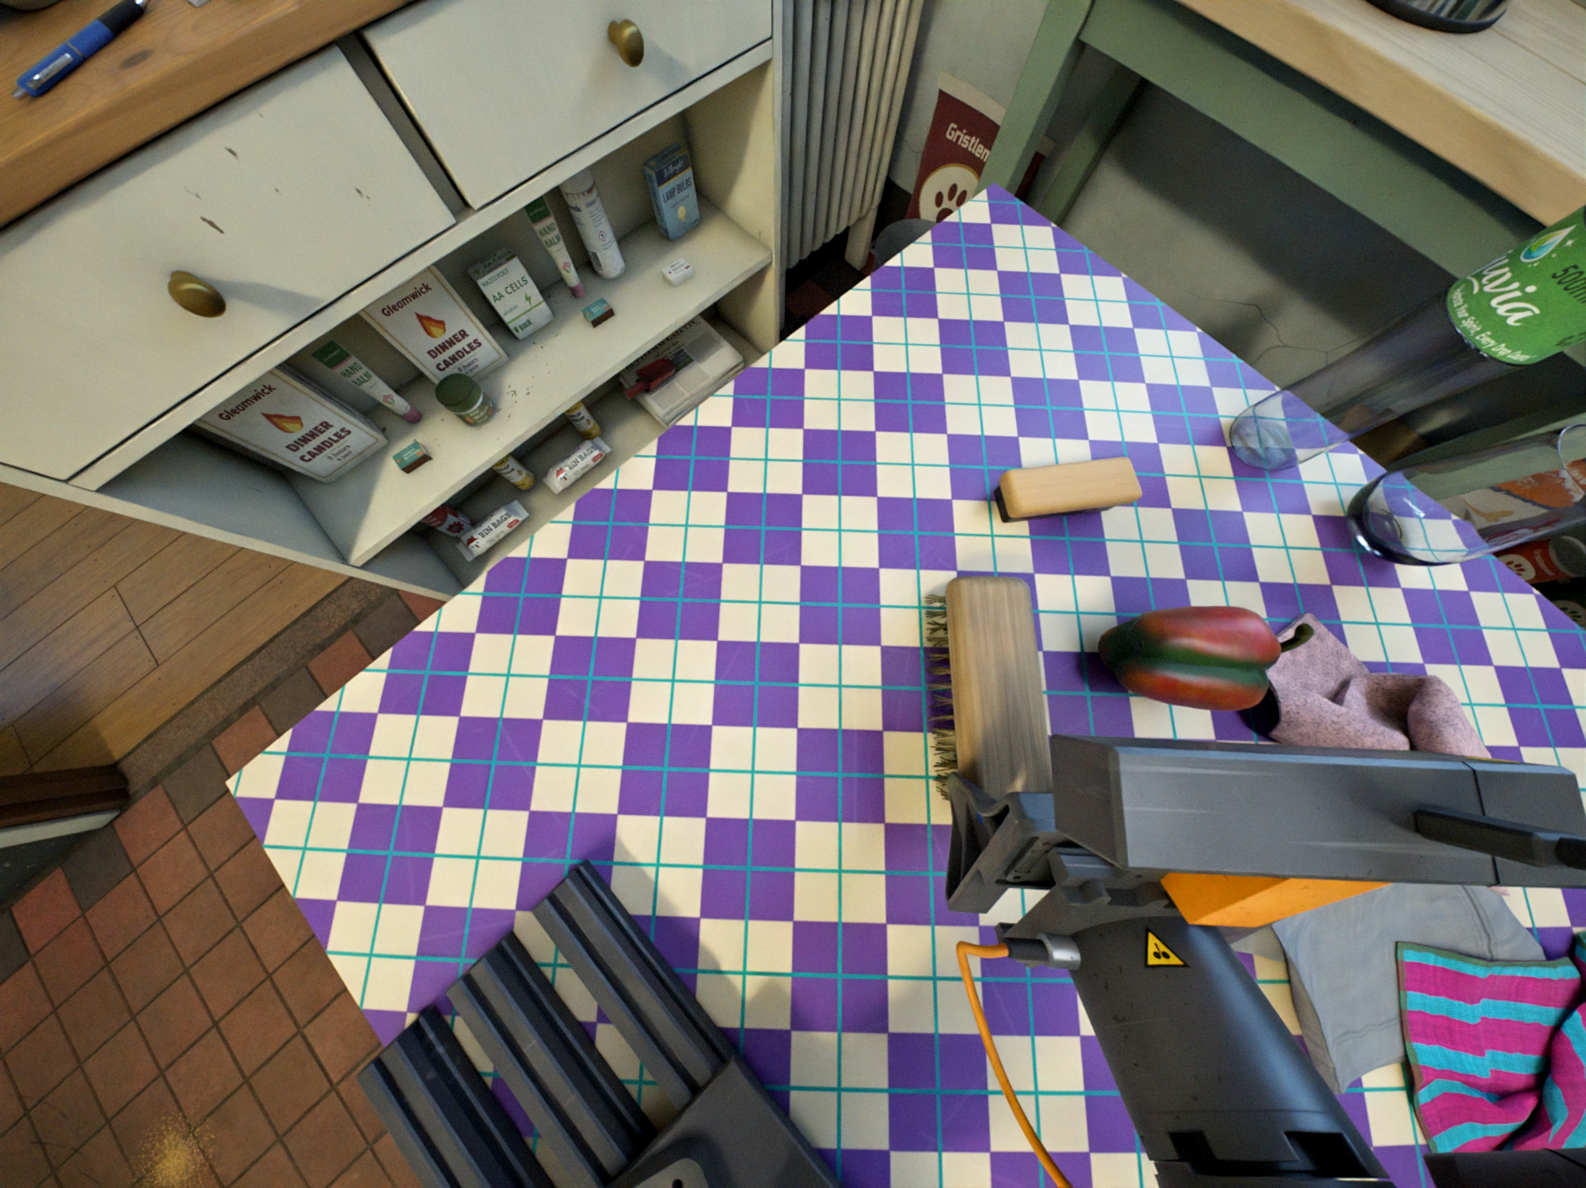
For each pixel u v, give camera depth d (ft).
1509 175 1.112
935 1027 0.831
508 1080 0.726
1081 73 2.536
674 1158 0.668
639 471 1.103
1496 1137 0.770
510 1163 0.745
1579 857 0.231
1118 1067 0.408
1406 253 2.111
